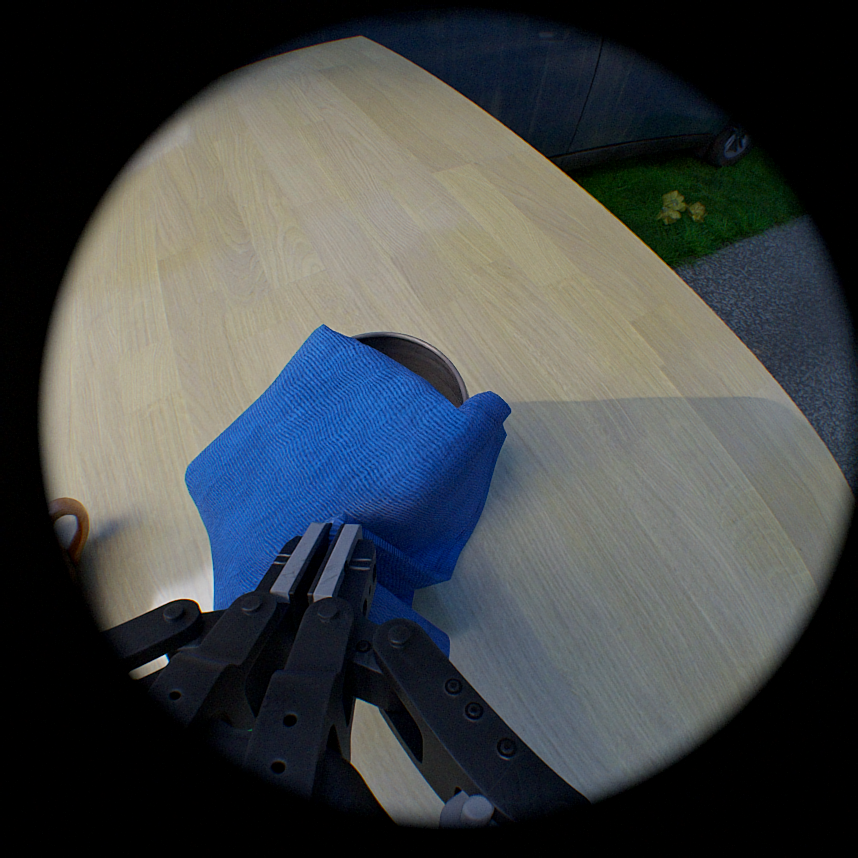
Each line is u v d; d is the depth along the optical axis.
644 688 0.210
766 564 0.245
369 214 0.378
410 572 0.178
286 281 0.333
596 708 0.204
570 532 0.251
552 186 0.418
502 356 0.309
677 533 0.253
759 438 0.290
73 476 0.243
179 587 0.220
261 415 0.157
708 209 1.794
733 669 0.213
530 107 1.101
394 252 0.354
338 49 0.615
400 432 0.144
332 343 0.161
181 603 0.081
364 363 0.155
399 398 0.147
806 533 0.255
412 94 0.511
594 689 0.209
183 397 0.278
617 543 0.249
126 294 0.321
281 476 0.149
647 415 0.293
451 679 0.069
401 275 0.342
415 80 0.537
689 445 0.283
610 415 0.291
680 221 1.714
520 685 0.209
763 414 0.300
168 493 0.245
